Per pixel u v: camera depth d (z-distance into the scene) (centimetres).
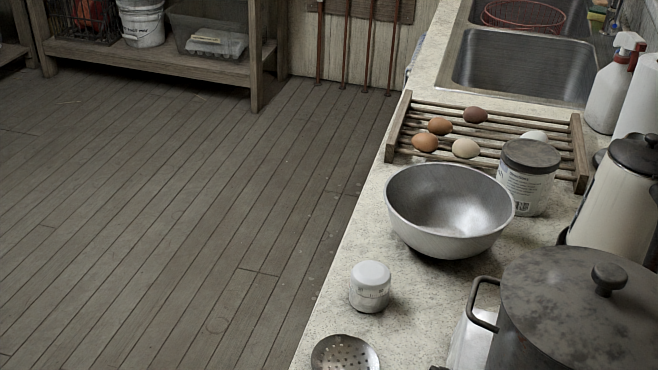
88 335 210.1
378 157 135.1
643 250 98.0
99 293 226.3
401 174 113.8
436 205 117.4
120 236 252.8
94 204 269.6
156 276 234.4
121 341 208.5
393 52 352.4
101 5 341.0
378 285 94.2
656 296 68.3
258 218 265.8
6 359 201.1
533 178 114.4
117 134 318.7
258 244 251.8
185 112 340.6
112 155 302.3
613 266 66.5
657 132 124.8
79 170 290.7
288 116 341.3
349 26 357.3
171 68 342.0
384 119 342.7
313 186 287.1
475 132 139.5
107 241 250.0
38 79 366.4
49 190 276.8
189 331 213.0
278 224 262.9
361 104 356.4
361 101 359.5
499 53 204.1
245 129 327.9
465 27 201.9
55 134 316.2
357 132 329.6
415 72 172.4
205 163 299.6
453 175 116.5
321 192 283.4
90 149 305.9
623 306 66.2
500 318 71.4
